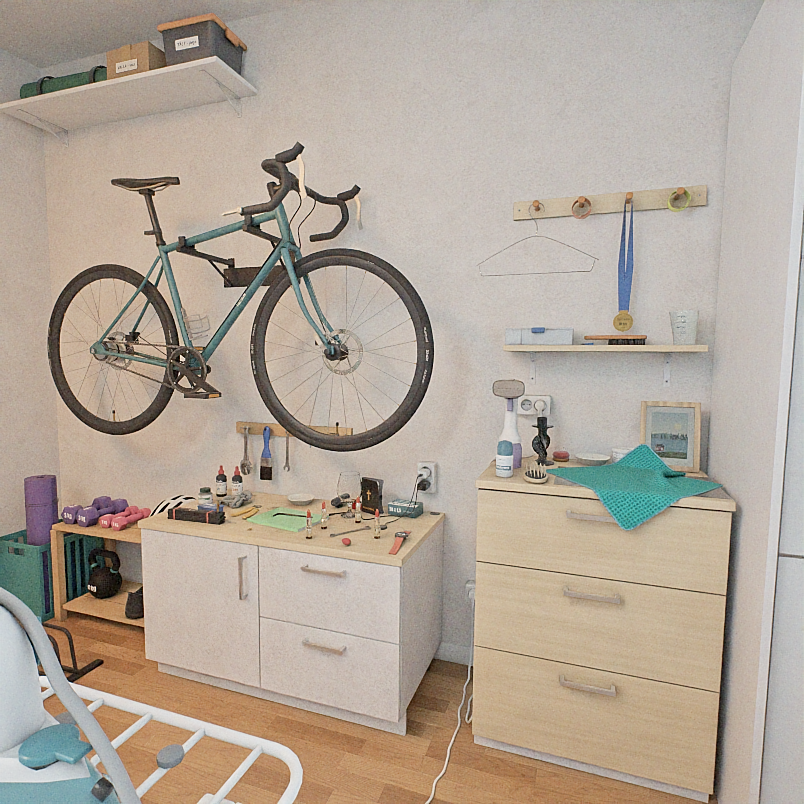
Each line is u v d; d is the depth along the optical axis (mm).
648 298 1677
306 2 1983
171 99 2130
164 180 1923
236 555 1686
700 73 1580
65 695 271
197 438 2324
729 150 1525
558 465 1660
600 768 1451
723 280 1532
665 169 1631
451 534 1963
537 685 1445
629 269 1644
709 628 1289
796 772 1133
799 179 1017
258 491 2239
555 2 1697
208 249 2224
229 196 2168
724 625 1375
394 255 1950
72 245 2479
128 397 2439
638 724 1363
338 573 1531
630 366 1710
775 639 1126
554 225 1753
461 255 1866
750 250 1285
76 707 269
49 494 2285
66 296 2150
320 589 1591
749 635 1175
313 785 1412
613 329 1719
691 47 1582
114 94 2093
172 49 1948
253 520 1801
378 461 2039
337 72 1966
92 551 2353
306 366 2112
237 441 2254
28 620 288
